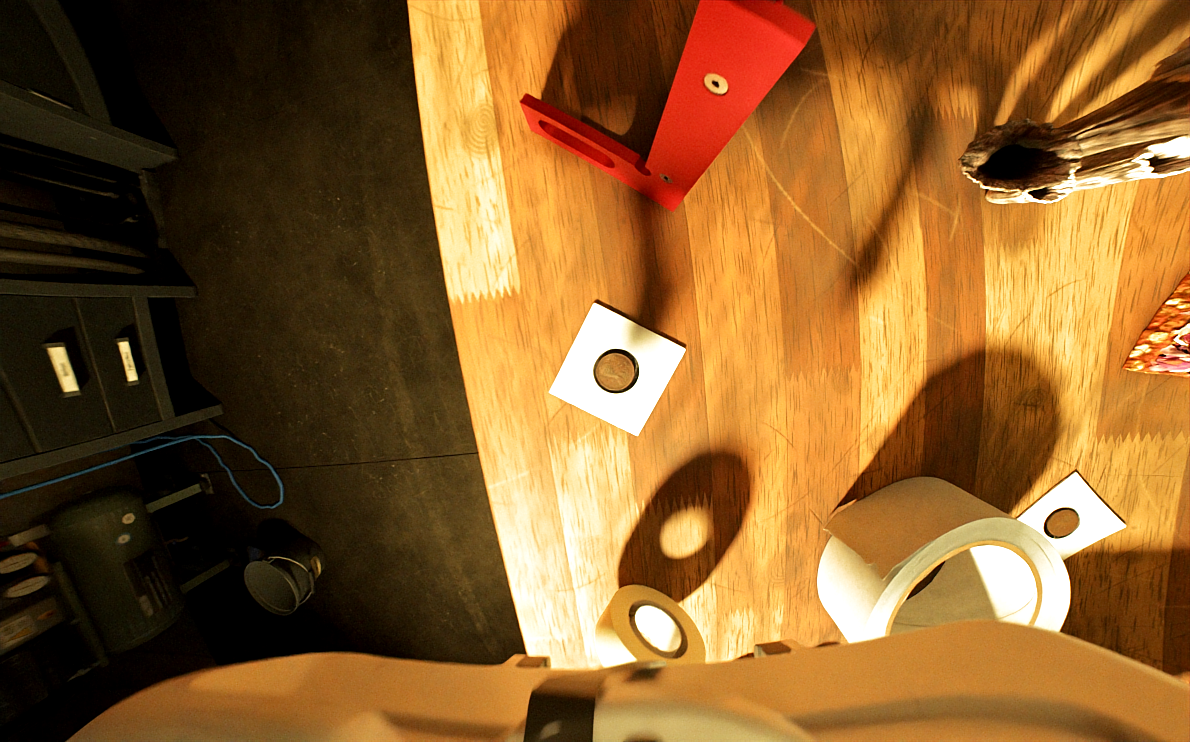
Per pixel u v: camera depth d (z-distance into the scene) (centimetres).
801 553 18.0
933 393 16.1
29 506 96.6
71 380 70.4
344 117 96.0
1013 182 10.9
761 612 18.8
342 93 94.8
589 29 14.7
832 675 5.8
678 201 14.2
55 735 162.3
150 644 145.1
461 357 17.7
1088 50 12.9
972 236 14.6
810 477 17.3
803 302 16.0
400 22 90.1
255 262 105.5
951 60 13.3
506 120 15.7
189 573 132.6
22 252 66.4
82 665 85.5
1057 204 13.9
